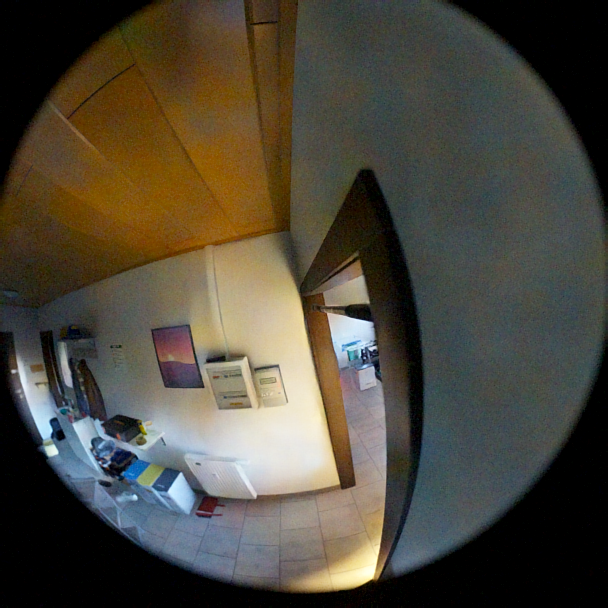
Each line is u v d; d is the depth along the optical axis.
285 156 0.586
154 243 0.969
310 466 1.014
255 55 0.207
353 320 4.435
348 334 4.373
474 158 0.051
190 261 1.229
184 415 1.026
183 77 0.201
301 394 1.131
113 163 0.324
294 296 1.238
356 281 4.595
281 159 0.603
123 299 1.134
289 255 1.280
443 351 0.099
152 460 0.856
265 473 0.974
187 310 1.173
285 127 0.451
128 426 0.774
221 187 0.700
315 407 1.119
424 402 0.117
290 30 0.144
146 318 1.132
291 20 0.117
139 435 0.802
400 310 0.132
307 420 1.097
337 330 4.374
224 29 0.115
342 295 4.517
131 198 0.524
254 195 0.829
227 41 0.149
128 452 0.777
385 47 0.053
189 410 1.040
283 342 1.185
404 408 0.128
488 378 0.057
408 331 0.125
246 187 0.751
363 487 0.905
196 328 1.158
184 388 1.071
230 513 0.648
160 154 0.406
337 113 0.171
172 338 1.120
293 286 1.248
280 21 0.118
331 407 1.097
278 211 1.044
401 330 0.133
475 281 0.071
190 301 1.184
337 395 1.115
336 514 0.647
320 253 0.393
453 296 0.089
